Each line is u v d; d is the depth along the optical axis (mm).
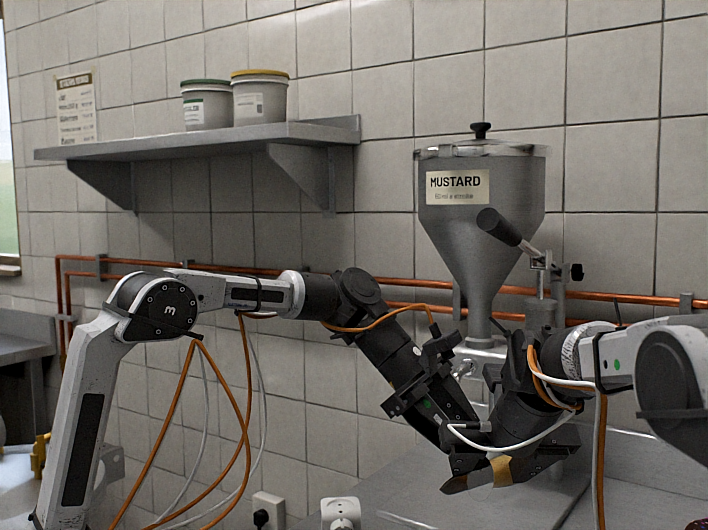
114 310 625
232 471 1708
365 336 773
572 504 1000
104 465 1495
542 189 966
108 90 1865
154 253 1813
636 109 1049
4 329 2320
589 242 1113
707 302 992
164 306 620
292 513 1593
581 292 1104
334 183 1417
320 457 1522
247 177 1574
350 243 1411
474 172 921
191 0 1629
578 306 1134
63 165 2038
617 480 1101
